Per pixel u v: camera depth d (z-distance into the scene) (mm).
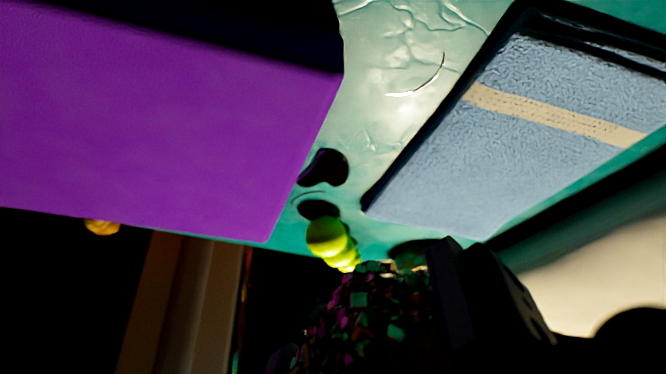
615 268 508
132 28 269
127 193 455
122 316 3730
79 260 2570
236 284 1400
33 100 329
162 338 1261
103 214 503
